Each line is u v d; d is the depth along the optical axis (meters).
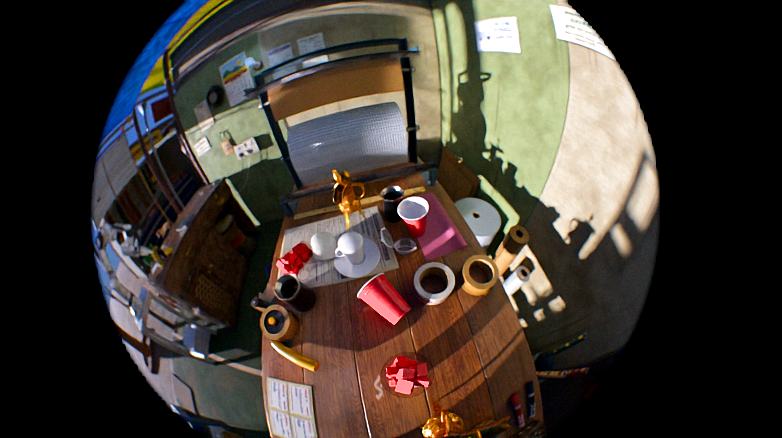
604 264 0.227
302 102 0.578
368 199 0.761
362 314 0.425
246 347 0.908
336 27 0.818
